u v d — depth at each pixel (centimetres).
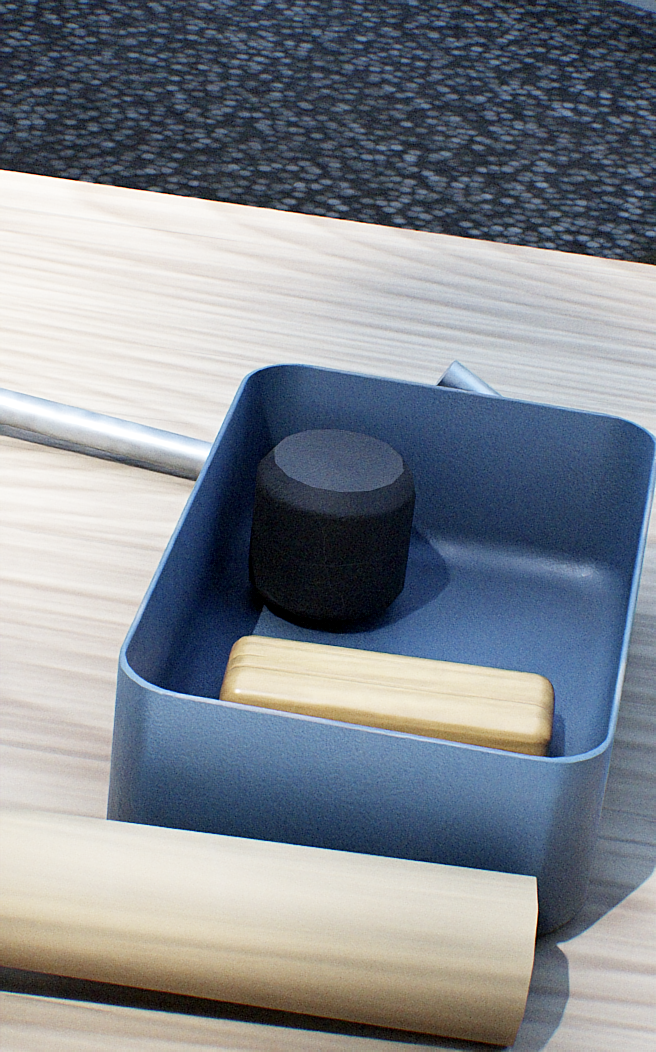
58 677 57.2
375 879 48.0
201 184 271.4
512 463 61.2
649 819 55.0
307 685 55.0
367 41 308.1
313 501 57.7
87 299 71.9
